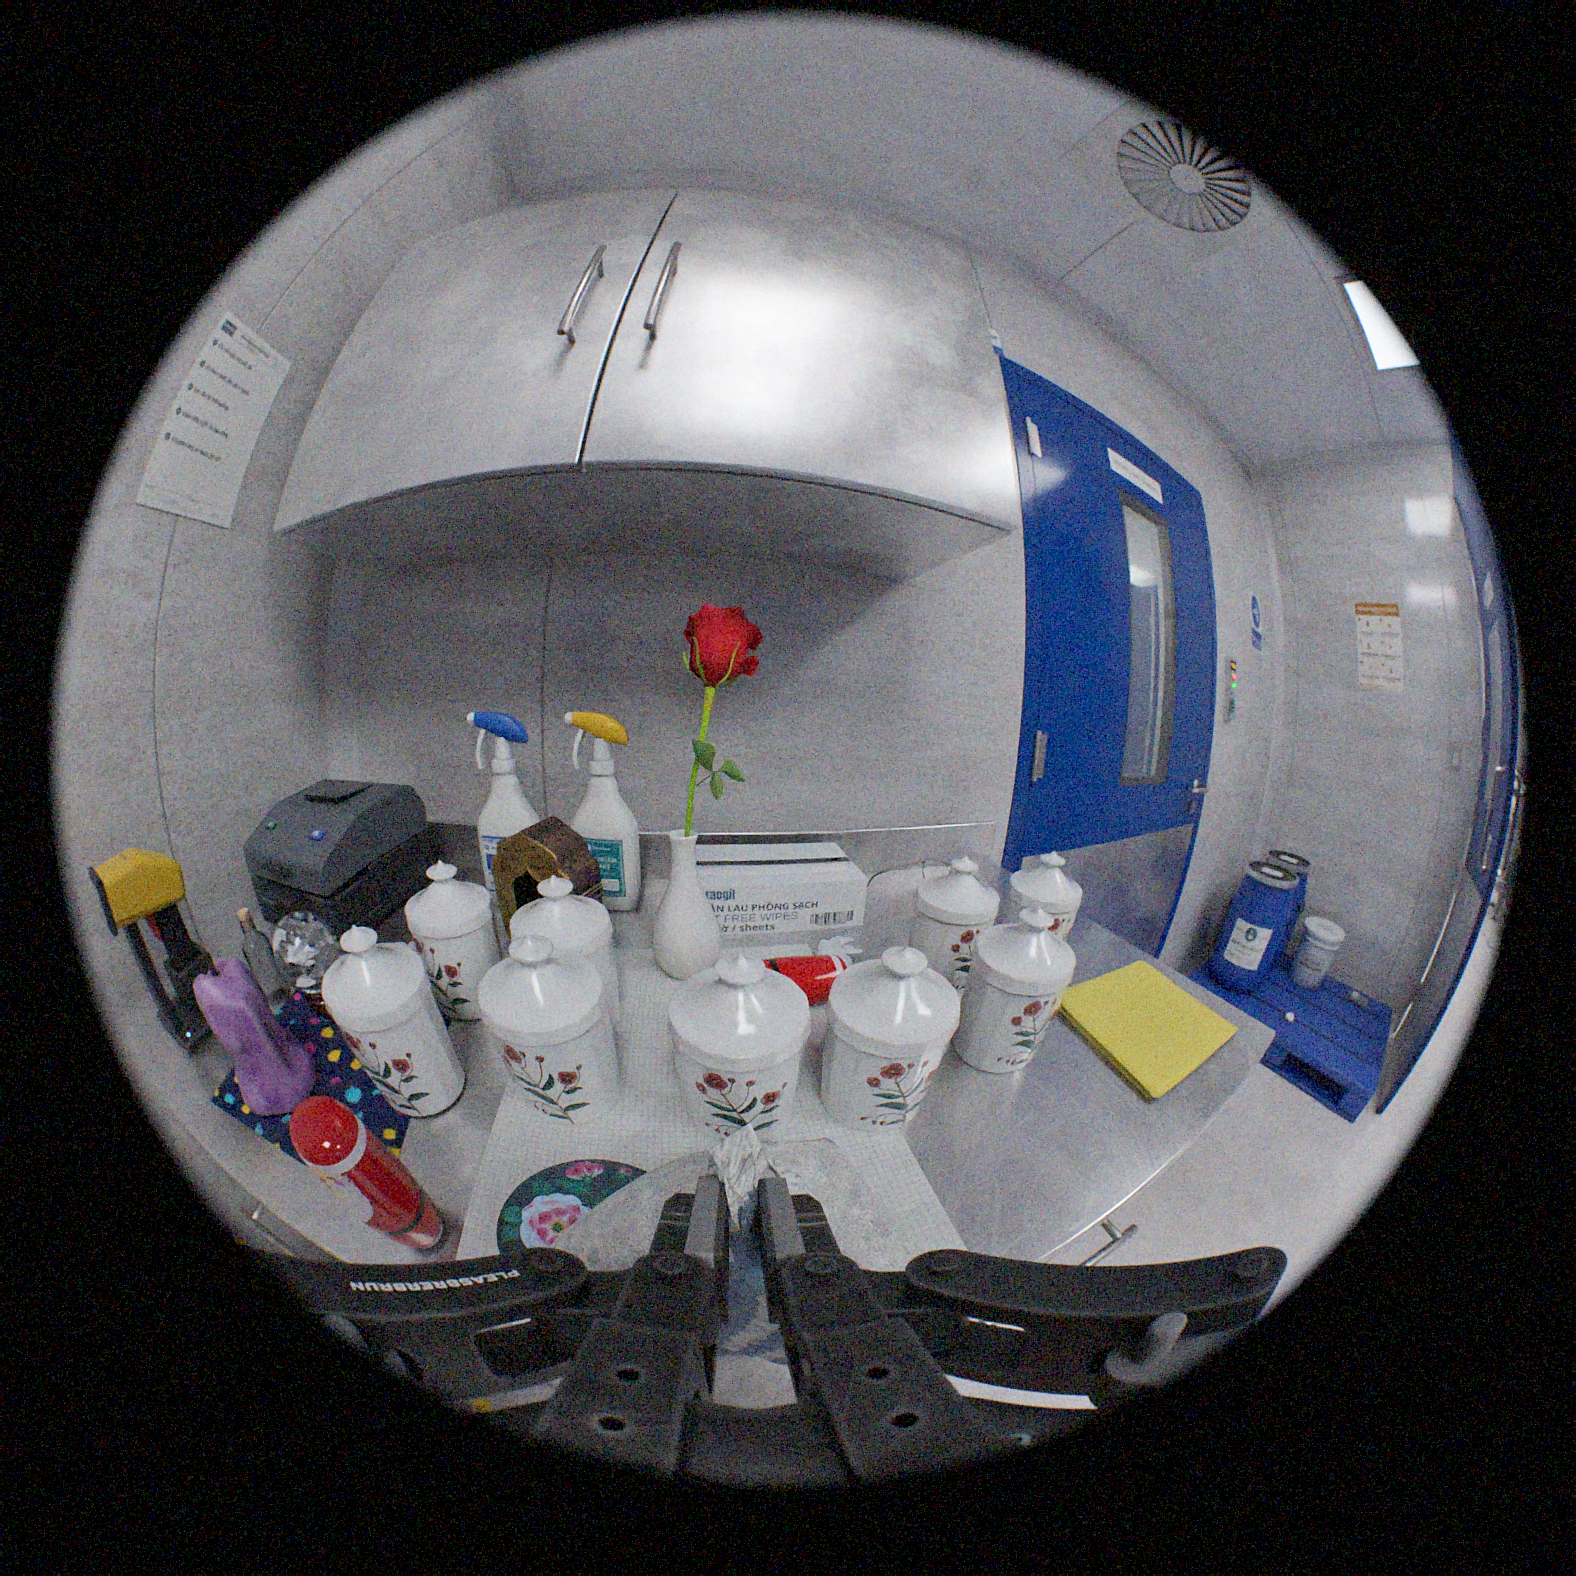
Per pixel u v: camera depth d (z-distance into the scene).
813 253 0.318
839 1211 0.146
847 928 0.535
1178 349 0.677
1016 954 0.278
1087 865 0.954
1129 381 0.809
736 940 0.495
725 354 0.333
